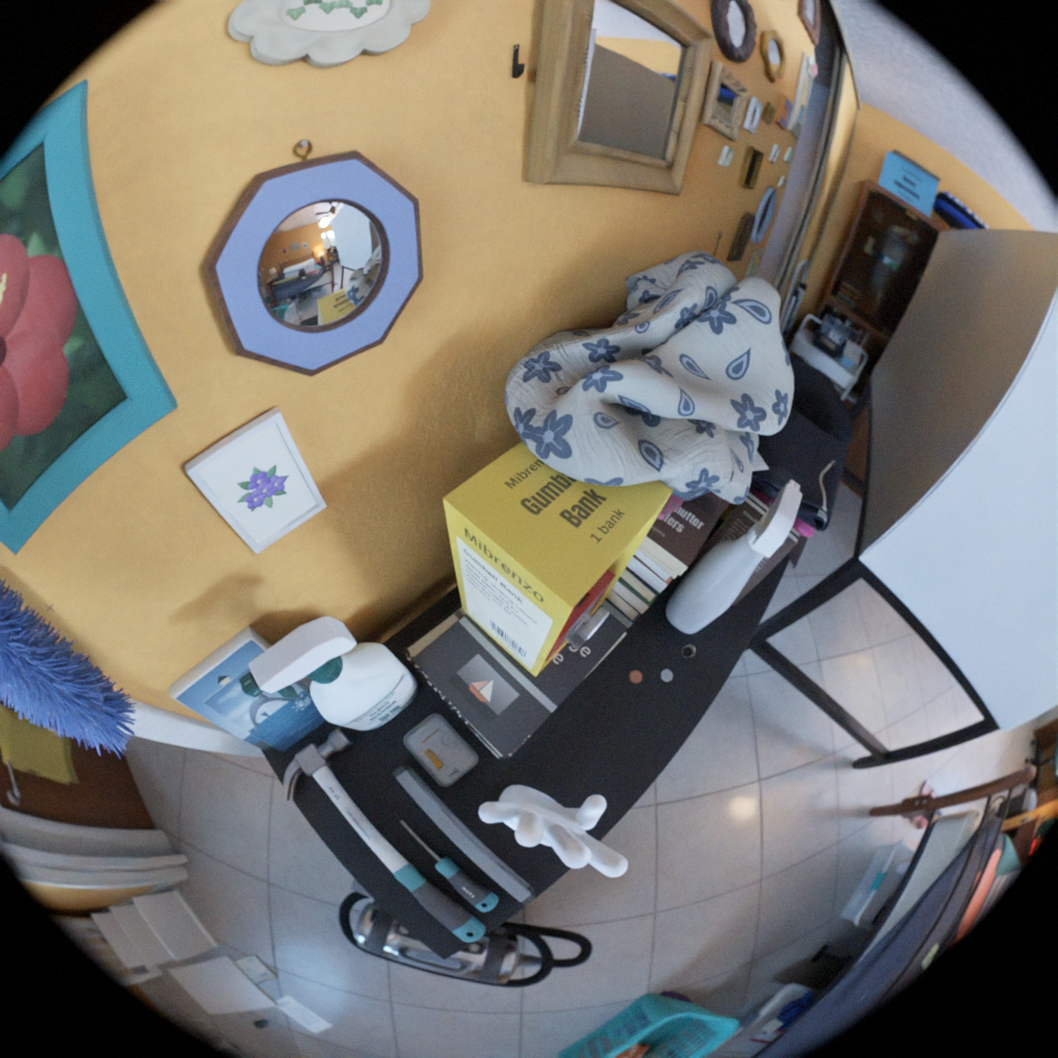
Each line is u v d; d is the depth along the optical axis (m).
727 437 0.304
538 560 0.256
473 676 0.422
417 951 0.496
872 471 0.850
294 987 0.359
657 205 0.361
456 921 0.255
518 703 0.405
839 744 1.042
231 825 0.782
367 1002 0.399
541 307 0.361
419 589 0.566
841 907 0.514
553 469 0.306
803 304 1.915
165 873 0.468
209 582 0.259
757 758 1.063
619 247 0.375
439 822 0.328
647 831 0.931
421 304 0.263
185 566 0.231
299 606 0.375
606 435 0.268
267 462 0.241
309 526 0.322
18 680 0.061
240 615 0.310
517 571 0.264
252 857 0.725
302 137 0.116
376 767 0.390
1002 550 0.325
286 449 0.248
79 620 0.154
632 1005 0.426
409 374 0.302
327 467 0.298
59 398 0.092
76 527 0.135
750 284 0.296
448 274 0.260
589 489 0.296
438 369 0.322
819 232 1.389
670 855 0.866
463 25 0.098
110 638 0.186
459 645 0.444
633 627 0.528
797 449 0.532
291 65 0.073
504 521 0.273
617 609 0.487
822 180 0.852
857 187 1.076
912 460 0.598
